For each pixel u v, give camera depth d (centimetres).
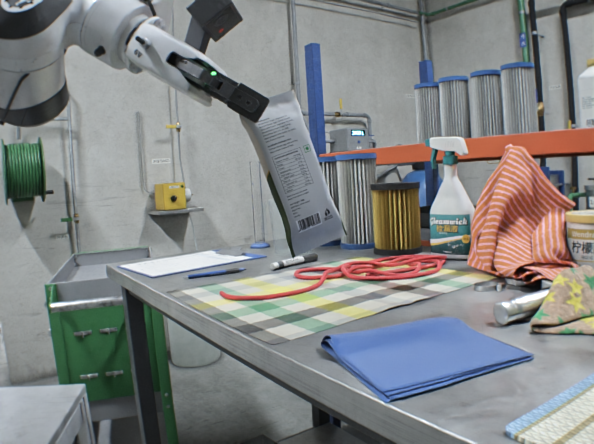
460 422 36.8
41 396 73.2
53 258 262.7
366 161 126.5
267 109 56.8
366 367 48.3
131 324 125.0
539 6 340.4
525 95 143.8
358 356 51.4
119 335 147.4
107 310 145.8
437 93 176.3
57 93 57.1
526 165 89.9
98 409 146.8
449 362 47.7
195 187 311.3
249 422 206.5
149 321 150.2
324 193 57.6
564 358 46.8
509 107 146.8
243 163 330.5
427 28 432.7
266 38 336.7
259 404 223.7
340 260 112.9
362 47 387.9
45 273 260.4
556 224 84.6
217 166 319.5
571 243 82.2
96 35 53.5
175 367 274.9
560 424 33.6
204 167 314.3
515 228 87.6
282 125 56.2
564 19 316.7
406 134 419.7
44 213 259.2
